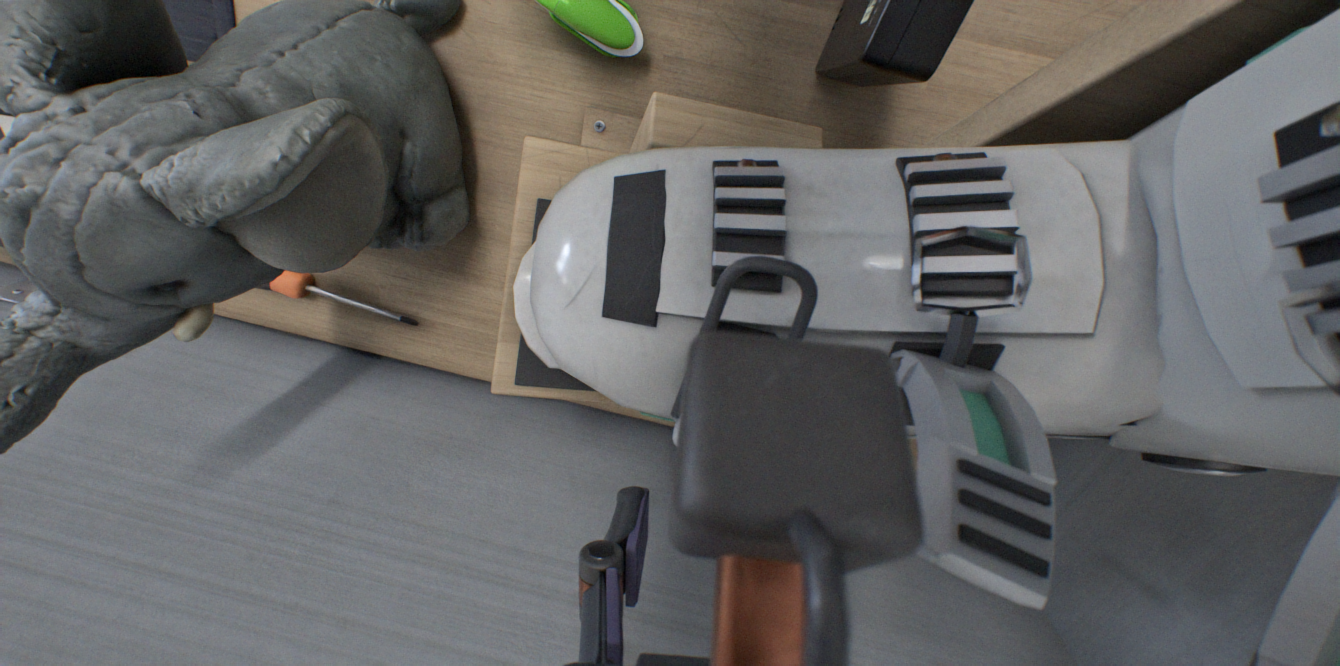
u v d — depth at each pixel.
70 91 0.198
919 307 0.124
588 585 0.154
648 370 0.155
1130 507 0.334
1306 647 0.076
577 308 0.156
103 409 0.371
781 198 0.139
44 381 0.216
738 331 0.140
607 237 0.154
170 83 0.211
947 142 0.208
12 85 0.186
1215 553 0.281
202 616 0.263
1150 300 0.117
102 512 0.302
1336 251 0.080
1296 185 0.082
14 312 0.218
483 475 0.387
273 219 0.225
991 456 0.097
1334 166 0.077
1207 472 0.160
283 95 0.234
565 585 0.319
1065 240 0.122
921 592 0.370
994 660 0.332
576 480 0.402
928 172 0.132
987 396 0.116
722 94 0.323
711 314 0.125
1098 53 0.153
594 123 0.331
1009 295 0.125
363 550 0.313
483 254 0.405
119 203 0.191
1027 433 0.100
